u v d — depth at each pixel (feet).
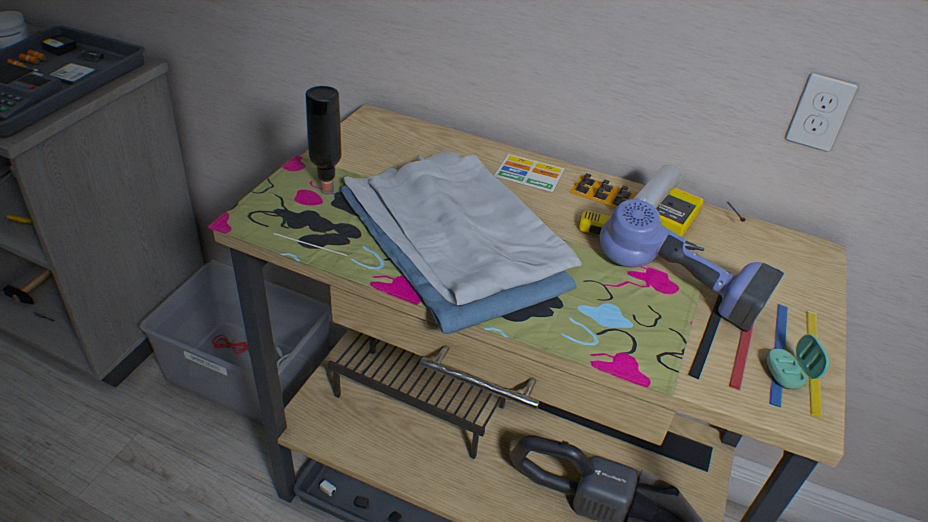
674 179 3.561
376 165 3.886
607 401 2.988
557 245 3.326
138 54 4.705
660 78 3.655
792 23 3.238
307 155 3.905
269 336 3.915
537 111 4.055
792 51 3.312
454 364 3.242
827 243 3.701
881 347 4.044
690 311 3.185
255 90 4.807
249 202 3.522
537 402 2.975
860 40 3.158
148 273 5.464
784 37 3.290
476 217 3.478
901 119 3.282
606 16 3.576
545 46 3.803
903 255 3.669
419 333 3.212
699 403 2.778
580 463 4.033
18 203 5.155
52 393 5.426
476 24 3.886
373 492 5.054
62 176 4.370
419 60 4.163
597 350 2.949
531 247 3.333
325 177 3.538
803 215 3.774
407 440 4.509
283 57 4.545
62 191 4.407
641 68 3.664
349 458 4.364
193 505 4.833
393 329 3.269
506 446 4.542
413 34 4.076
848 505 4.844
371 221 3.434
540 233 3.402
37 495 4.737
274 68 4.628
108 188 4.785
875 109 3.307
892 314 3.894
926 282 3.701
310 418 4.568
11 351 5.703
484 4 3.798
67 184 4.429
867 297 3.897
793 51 3.310
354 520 4.706
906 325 3.897
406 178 3.615
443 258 3.226
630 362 2.912
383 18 4.091
